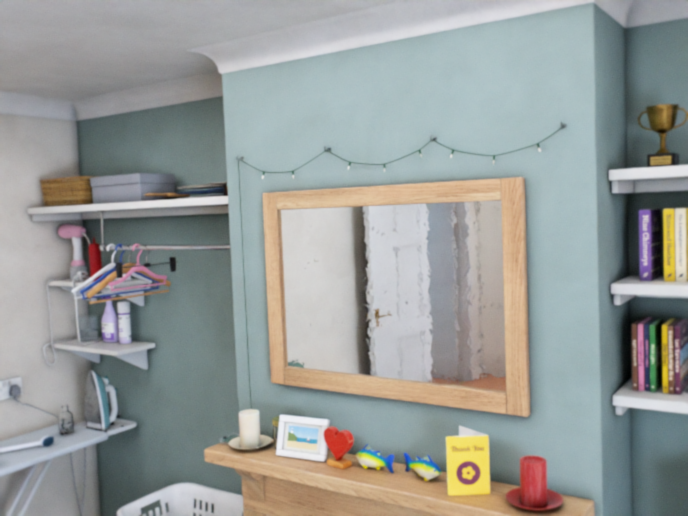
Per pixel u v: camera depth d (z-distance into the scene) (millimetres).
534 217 1937
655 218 2007
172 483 3366
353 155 2251
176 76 2982
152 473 3442
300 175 2374
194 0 1946
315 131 2327
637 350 1989
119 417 3495
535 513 1829
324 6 2052
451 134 2057
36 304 3398
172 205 2801
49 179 3286
